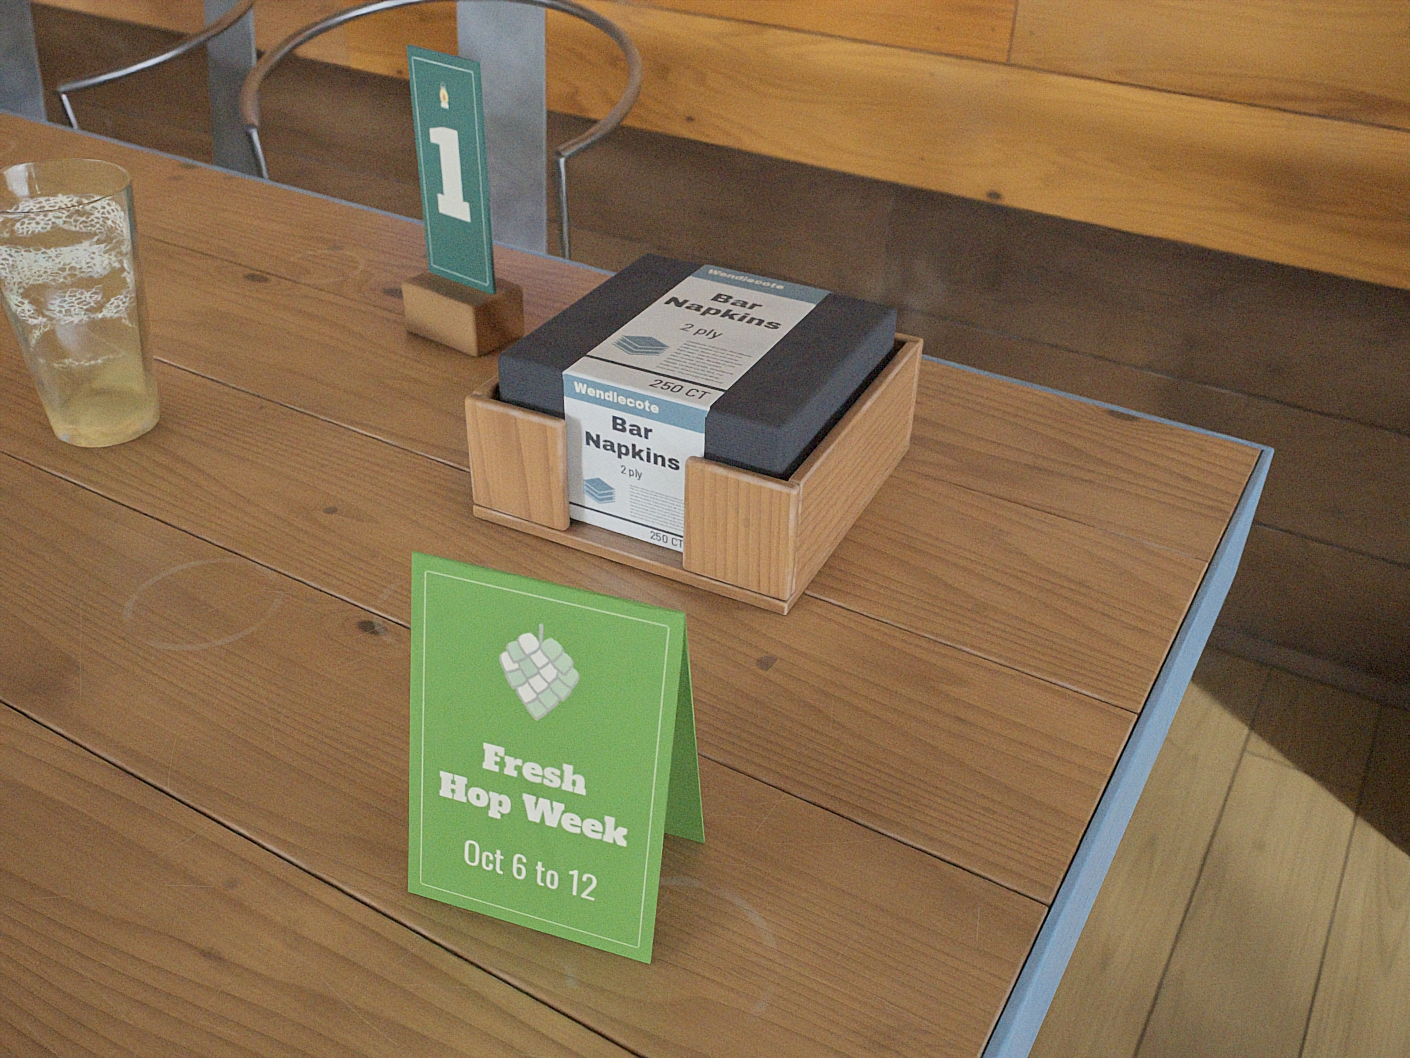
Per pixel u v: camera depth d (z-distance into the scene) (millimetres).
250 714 585
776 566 641
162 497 731
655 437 651
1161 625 656
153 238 1045
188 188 1140
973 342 2280
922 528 724
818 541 670
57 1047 445
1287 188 1900
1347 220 1880
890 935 493
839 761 570
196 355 875
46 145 1225
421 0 1481
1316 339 1982
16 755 560
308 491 740
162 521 713
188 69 2965
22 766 555
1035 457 792
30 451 768
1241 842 1942
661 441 650
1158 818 1978
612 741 451
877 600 668
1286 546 2164
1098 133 2000
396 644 629
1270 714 2182
